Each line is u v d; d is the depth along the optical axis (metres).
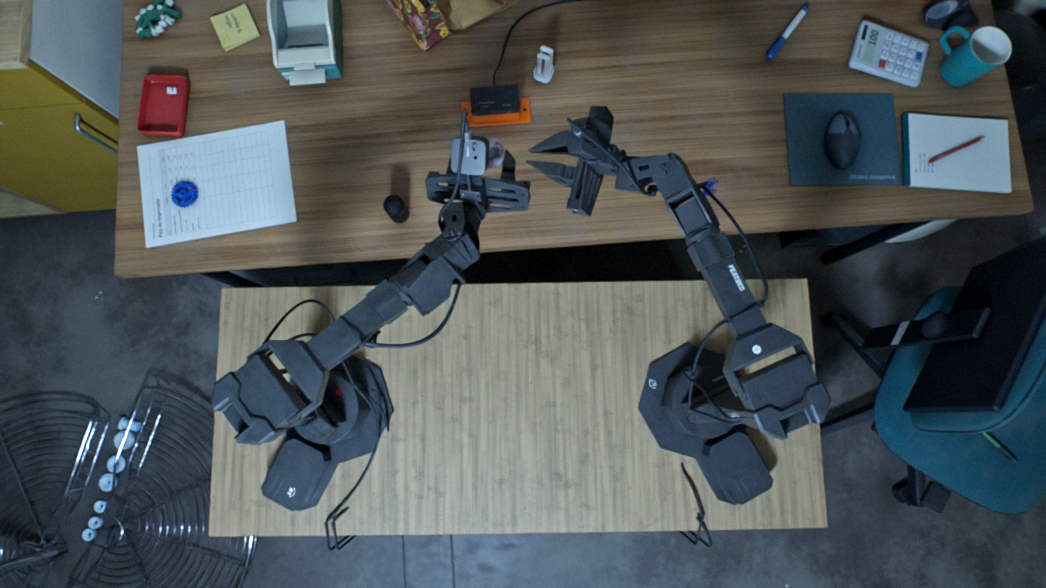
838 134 1.242
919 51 1.289
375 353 1.249
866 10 1.318
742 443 1.165
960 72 1.248
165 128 1.287
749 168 1.267
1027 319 1.093
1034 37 1.686
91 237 2.019
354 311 0.833
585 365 1.242
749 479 1.155
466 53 1.309
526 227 1.252
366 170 1.273
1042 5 1.813
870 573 1.847
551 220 1.254
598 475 1.210
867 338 1.599
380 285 0.839
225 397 0.794
